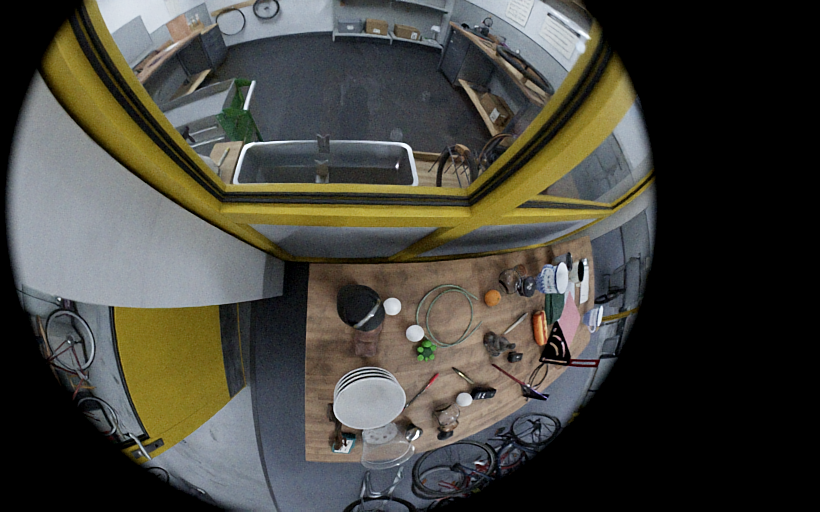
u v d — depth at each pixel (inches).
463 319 16.09
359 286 11.18
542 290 14.08
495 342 12.99
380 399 11.31
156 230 10.61
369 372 13.11
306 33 109.50
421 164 58.72
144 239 9.37
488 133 68.05
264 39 111.33
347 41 103.67
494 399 10.30
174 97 75.94
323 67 87.28
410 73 85.22
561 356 7.29
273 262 38.36
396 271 18.80
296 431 29.10
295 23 100.97
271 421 30.44
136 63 45.06
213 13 79.69
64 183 3.11
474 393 10.91
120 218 7.37
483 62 60.15
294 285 47.55
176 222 12.88
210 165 23.30
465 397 10.75
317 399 13.46
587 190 24.82
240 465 17.62
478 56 58.23
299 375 37.65
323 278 18.80
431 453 18.72
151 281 9.49
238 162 26.74
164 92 71.78
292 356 39.92
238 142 28.89
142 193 9.27
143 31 38.12
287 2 83.99
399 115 70.64
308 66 88.38
